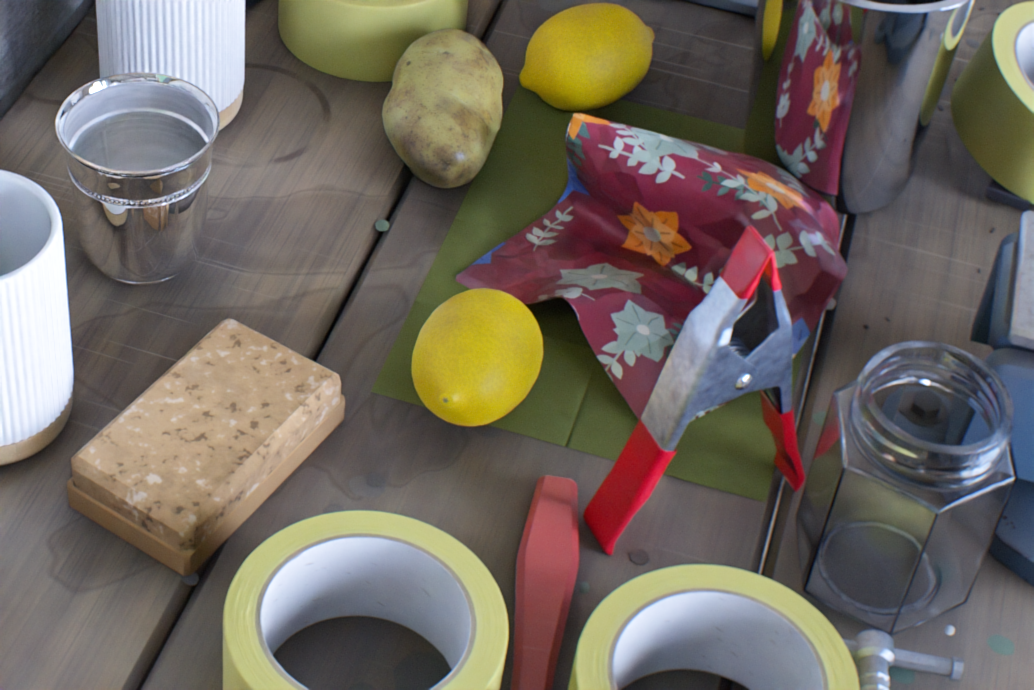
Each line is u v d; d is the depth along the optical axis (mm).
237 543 774
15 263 819
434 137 918
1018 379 719
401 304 883
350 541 715
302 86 1014
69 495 785
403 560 716
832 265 843
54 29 1057
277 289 892
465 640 695
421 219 929
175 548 755
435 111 926
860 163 896
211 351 820
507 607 746
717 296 704
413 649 731
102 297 889
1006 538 748
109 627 741
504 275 888
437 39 964
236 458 772
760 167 903
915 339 859
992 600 740
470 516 783
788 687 689
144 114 898
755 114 926
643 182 878
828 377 841
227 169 961
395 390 839
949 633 728
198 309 882
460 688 660
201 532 754
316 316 878
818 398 831
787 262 845
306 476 802
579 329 868
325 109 998
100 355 859
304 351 860
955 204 933
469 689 659
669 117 990
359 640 735
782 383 735
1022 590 743
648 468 740
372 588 732
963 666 699
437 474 801
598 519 765
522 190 945
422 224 926
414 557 712
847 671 659
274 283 895
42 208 782
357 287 895
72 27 1080
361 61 1009
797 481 784
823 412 824
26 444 800
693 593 690
